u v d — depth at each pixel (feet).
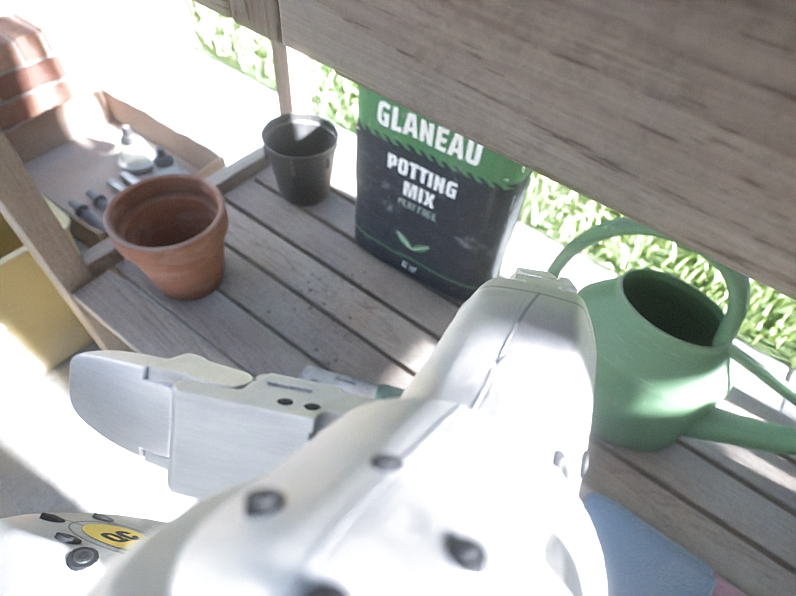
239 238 2.812
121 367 0.425
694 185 0.366
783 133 0.314
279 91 3.104
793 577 1.984
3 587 0.466
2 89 4.218
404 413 0.263
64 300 2.859
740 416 1.998
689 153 0.355
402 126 2.080
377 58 0.467
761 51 0.296
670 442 2.191
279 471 0.214
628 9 0.323
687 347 1.792
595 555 0.248
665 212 0.392
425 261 2.562
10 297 2.581
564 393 0.334
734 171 0.344
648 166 0.378
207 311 2.503
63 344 3.042
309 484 0.191
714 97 0.324
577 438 0.331
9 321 2.658
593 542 0.254
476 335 0.375
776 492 2.187
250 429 0.374
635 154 0.378
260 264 2.714
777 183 0.333
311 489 0.186
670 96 0.339
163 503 2.694
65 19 4.362
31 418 2.909
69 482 2.719
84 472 2.756
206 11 5.903
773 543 2.056
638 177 0.388
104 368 0.434
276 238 2.835
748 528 2.084
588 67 0.360
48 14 4.441
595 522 1.905
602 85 0.361
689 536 2.045
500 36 0.384
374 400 0.414
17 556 0.489
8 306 2.602
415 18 0.418
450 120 0.461
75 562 0.490
